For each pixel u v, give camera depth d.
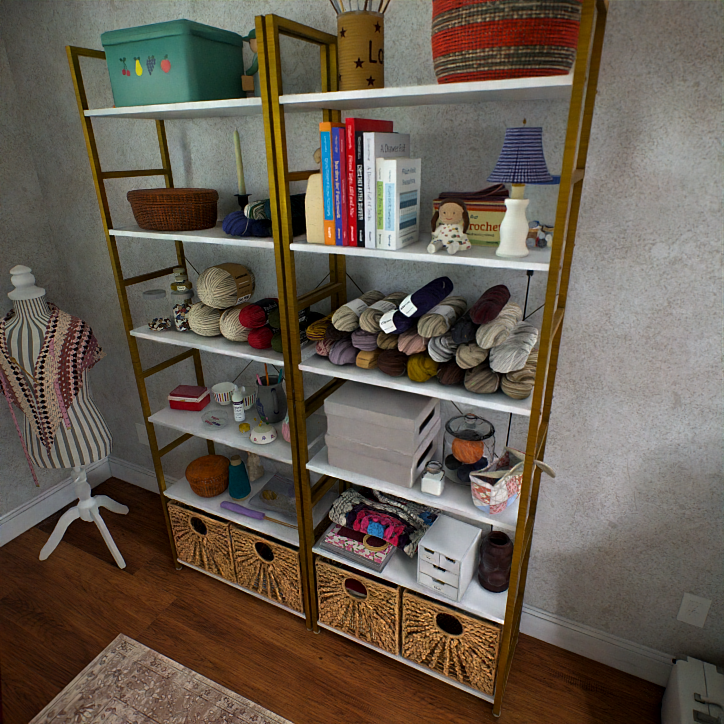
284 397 1.793
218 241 1.408
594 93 1.126
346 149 1.166
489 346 1.165
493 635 1.472
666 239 1.221
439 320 1.232
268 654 1.783
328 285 1.578
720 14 1.039
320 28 1.418
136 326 2.249
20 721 1.587
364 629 1.724
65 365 1.862
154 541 2.308
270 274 1.805
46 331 1.826
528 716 1.575
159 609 1.965
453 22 0.990
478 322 1.165
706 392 1.300
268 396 1.756
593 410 1.450
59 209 2.205
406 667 1.730
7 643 1.840
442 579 1.489
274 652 1.789
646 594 1.579
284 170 1.236
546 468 1.265
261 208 1.349
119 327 2.307
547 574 1.721
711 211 1.162
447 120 1.352
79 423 1.980
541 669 1.715
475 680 1.573
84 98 1.463
